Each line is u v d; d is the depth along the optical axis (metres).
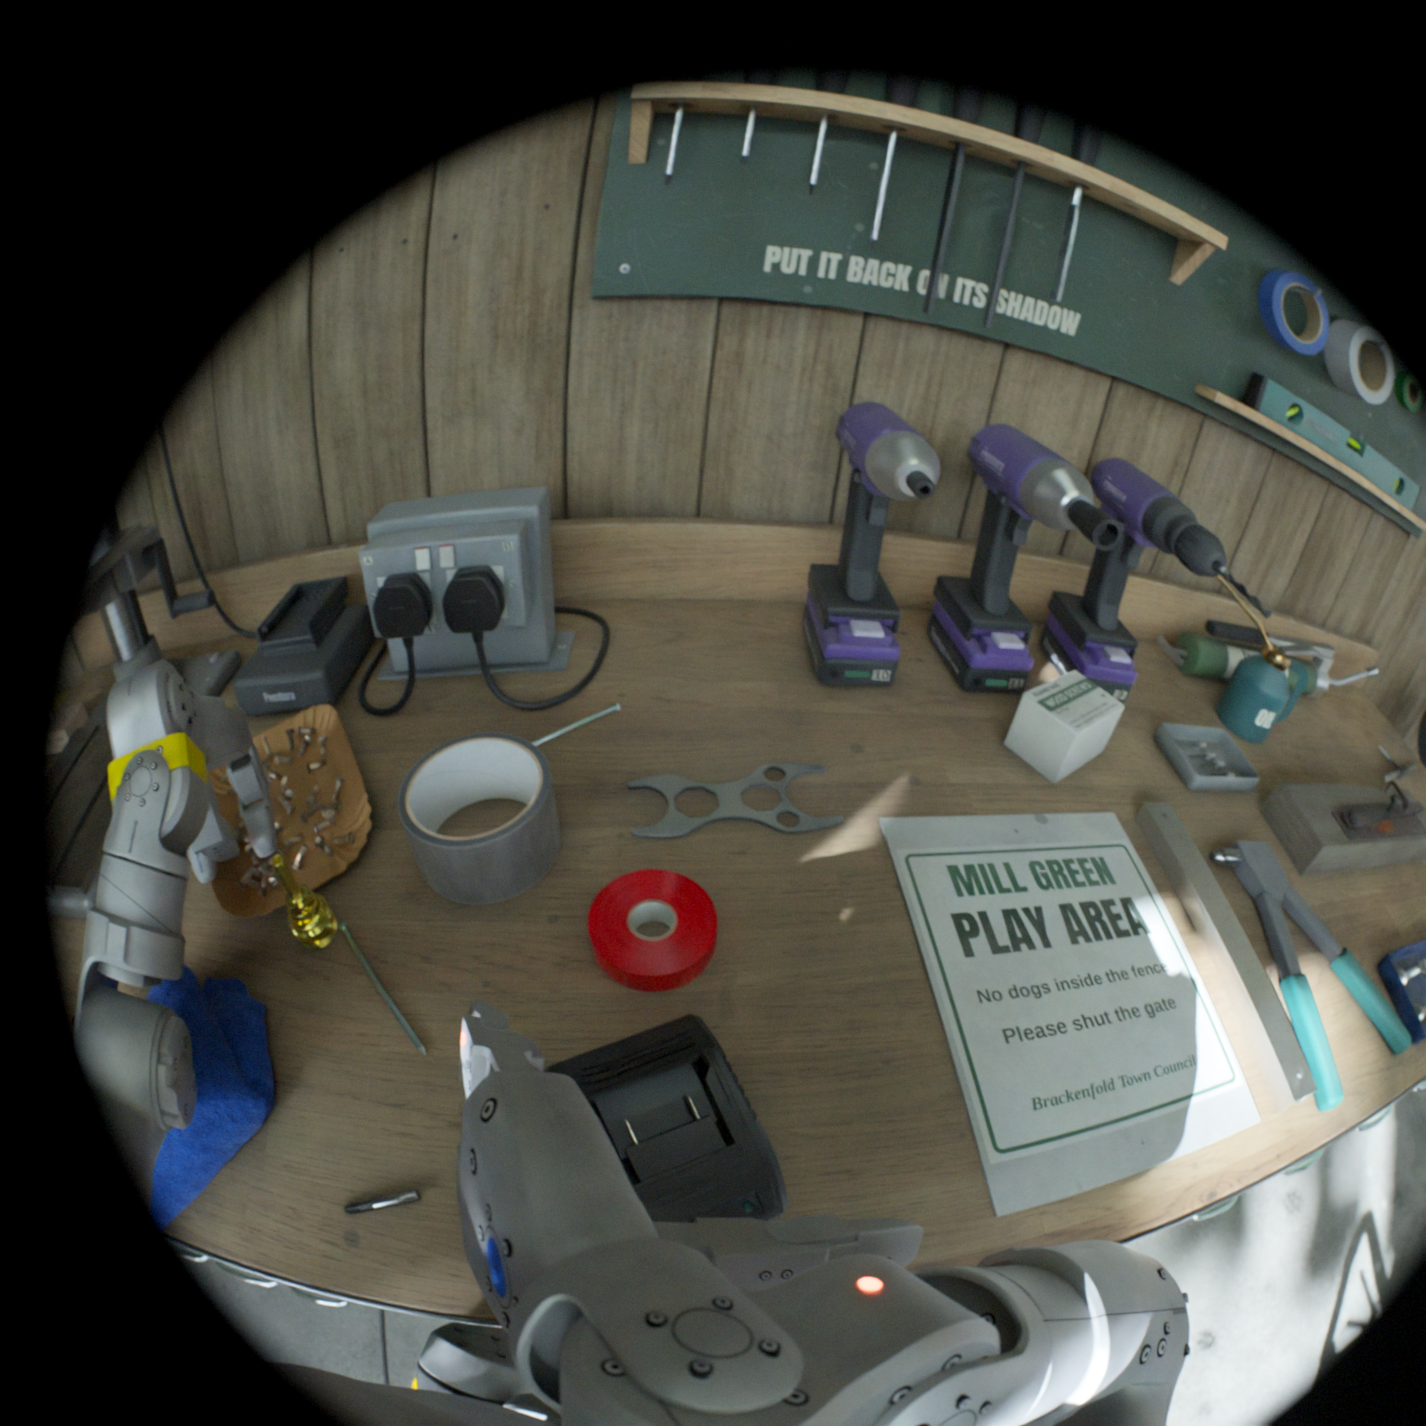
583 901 0.433
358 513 0.578
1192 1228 1.088
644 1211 0.152
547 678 0.593
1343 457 0.587
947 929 0.453
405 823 0.381
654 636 0.660
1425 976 0.470
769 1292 0.128
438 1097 0.323
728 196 0.402
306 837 0.425
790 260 0.462
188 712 0.244
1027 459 0.507
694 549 0.681
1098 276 0.474
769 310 0.516
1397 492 0.624
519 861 0.410
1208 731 0.668
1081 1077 0.383
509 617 0.516
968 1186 0.333
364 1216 0.261
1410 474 0.619
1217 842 0.564
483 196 0.357
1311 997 0.419
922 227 0.440
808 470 0.655
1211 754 0.647
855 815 0.521
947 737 0.606
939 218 0.432
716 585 0.717
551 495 0.626
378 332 0.434
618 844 0.470
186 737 0.233
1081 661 0.666
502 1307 0.134
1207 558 0.479
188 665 0.516
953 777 0.568
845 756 0.567
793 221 0.430
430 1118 0.313
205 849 0.301
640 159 0.354
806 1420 0.084
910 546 0.712
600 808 0.491
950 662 0.675
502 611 0.502
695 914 0.416
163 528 0.481
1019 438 0.534
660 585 0.706
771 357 0.555
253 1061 0.286
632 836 0.477
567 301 0.472
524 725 0.544
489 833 0.387
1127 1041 0.404
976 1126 0.356
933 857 0.497
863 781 0.549
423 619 0.474
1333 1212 1.075
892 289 0.493
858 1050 0.387
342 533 0.589
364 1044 0.332
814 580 0.643
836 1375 0.099
